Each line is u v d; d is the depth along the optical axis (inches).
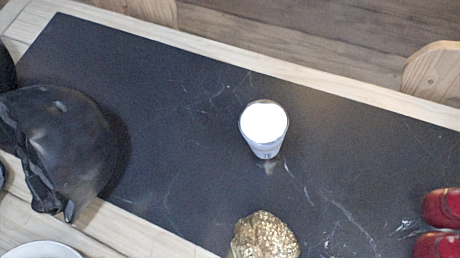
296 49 65.57
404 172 23.66
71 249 21.03
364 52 63.07
